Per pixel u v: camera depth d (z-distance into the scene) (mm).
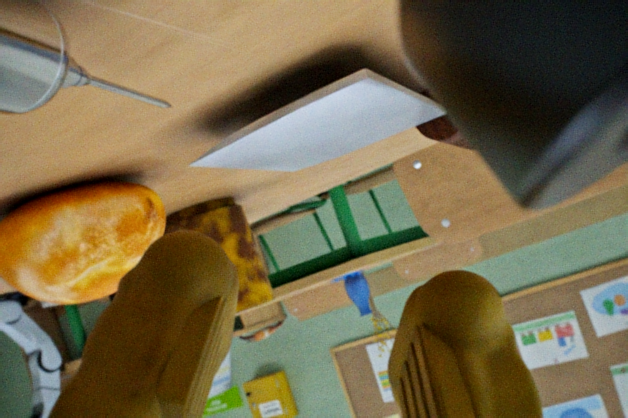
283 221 3139
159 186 526
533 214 1059
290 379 4413
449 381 147
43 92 203
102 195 429
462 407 143
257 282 648
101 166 422
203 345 145
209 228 640
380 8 324
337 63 382
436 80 55
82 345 2597
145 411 132
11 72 187
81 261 424
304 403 4379
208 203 649
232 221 651
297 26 311
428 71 55
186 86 338
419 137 702
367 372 4144
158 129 389
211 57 313
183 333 146
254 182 639
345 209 2045
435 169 1104
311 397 4351
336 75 403
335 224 4175
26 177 391
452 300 157
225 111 399
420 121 497
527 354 3693
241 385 4594
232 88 364
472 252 2974
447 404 143
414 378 159
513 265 3702
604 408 3527
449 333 156
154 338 145
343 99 368
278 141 411
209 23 277
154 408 133
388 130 490
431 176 1110
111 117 344
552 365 3637
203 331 148
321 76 396
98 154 396
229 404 4647
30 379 5038
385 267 4047
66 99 303
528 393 150
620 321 3462
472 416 141
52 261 417
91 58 272
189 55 302
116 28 254
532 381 154
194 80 334
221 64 325
